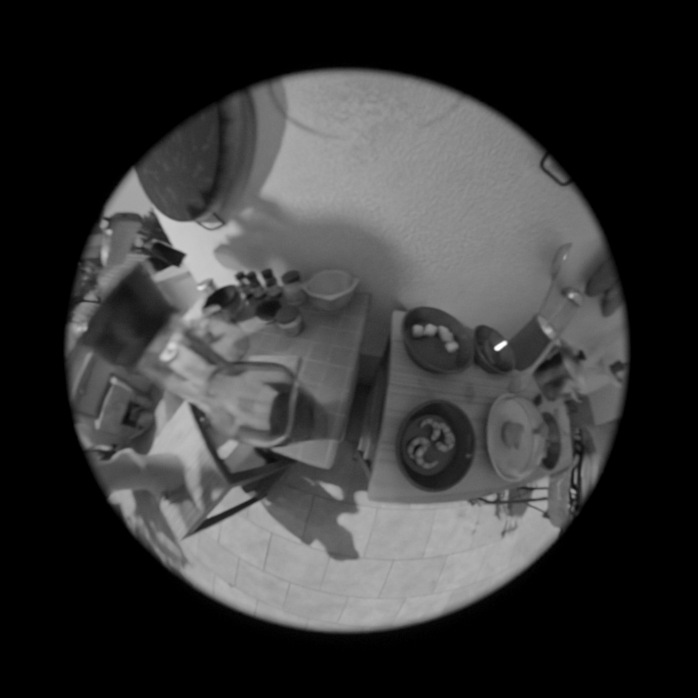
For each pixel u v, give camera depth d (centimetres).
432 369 27.3
